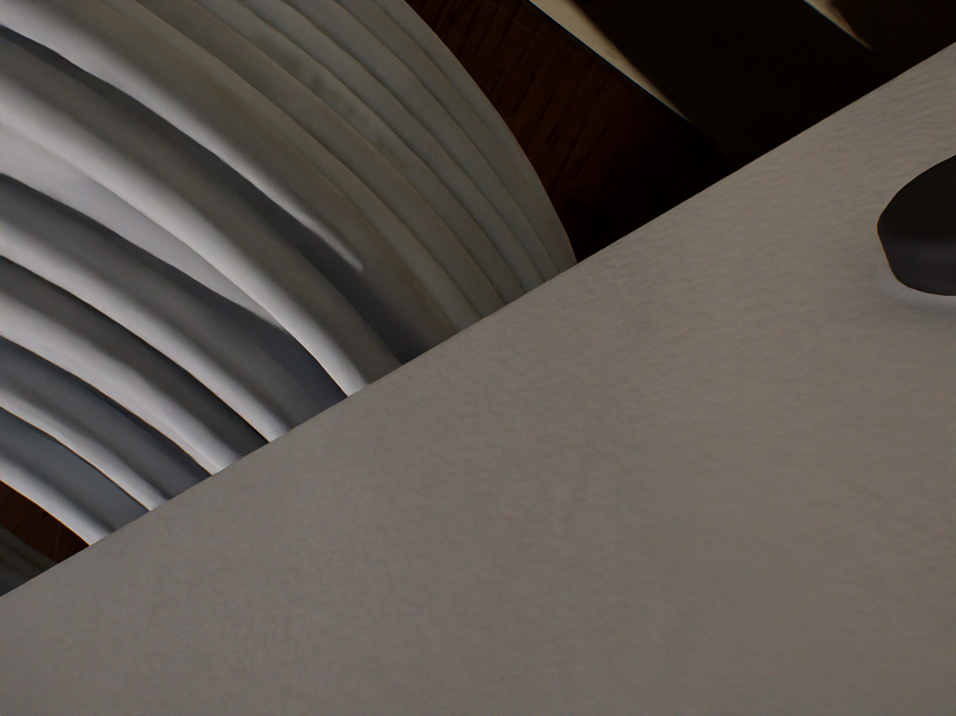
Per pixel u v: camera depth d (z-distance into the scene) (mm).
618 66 387
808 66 251
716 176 210
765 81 284
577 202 207
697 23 273
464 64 195
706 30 274
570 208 208
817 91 265
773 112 310
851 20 209
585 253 211
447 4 192
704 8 258
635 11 300
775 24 237
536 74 198
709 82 323
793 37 238
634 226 211
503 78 197
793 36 237
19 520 214
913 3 186
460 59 195
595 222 209
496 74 197
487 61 196
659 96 391
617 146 205
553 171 205
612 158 205
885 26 202
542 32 195
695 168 208
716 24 264
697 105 365
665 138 206
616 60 379
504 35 195
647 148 206
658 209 210
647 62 351
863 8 200
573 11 350
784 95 286
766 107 310
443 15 192
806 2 214
